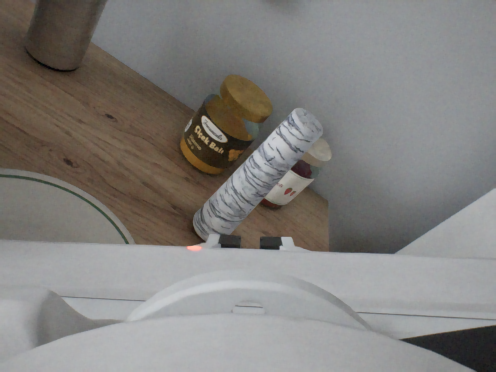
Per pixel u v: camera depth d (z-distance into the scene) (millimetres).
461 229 531
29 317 66
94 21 450
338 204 658
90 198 367
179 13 516
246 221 504
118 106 502
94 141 442
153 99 553
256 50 528
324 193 649
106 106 489
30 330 65
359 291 102
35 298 69
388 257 128
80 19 435
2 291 71
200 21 518
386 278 111
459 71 502
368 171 611
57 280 103
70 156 411
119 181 427
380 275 113
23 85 435
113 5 524
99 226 358
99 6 437
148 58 560
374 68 517
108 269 111
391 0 467
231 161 505
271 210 548
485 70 496
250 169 381
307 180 510
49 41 447
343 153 599
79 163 412
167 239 415
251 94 477
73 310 75
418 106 537
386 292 102
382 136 572
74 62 479
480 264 124
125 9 525
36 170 378
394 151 583
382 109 548
